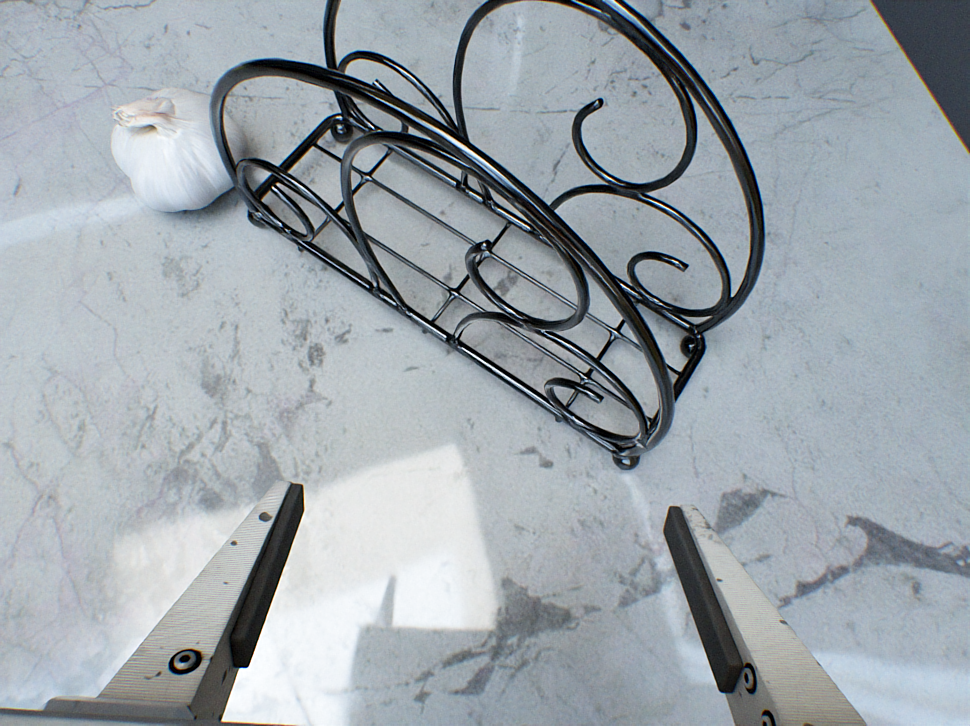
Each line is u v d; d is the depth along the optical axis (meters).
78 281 0.275
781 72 0.334
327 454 0.256
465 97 0.318
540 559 0.247
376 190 0.298
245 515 0.247
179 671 0.077
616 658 0.236
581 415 0.267
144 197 0.265
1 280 0.274
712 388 0.273
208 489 0.249
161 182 0.259
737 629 0.090
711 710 0.232
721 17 0.345
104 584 0.236
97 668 0.226
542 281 0.286
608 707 0.231
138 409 0.258
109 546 0.240
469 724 0.227
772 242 0.299
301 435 0.258
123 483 0.248
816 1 0.353
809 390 0.275
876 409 0.274
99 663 0.227
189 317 0.272
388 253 0.287
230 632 0.086
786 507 0.258
